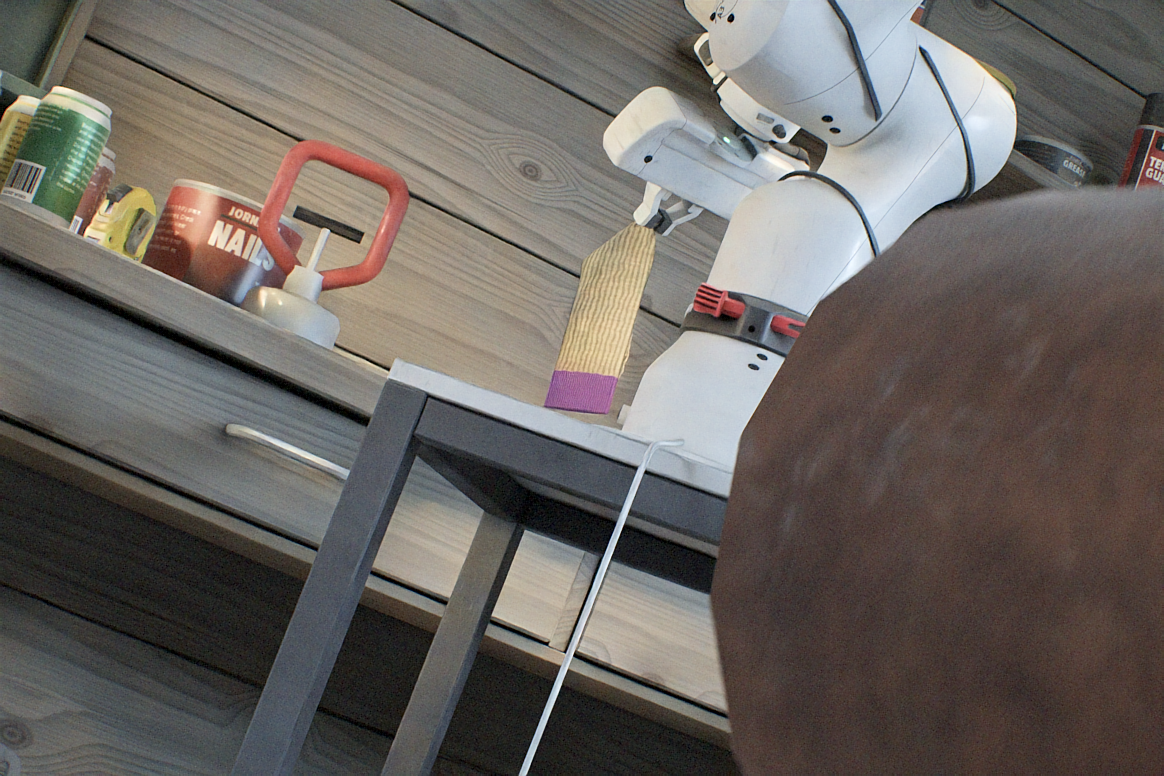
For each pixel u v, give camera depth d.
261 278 2.235
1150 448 0.195
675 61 2.819
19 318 1.957
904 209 1.757
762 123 2.203
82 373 1.984
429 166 2.681
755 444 0.244
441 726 1.919
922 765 0.218
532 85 2.735
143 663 2.553
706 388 1.637
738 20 1.720
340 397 2.063
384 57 2.650
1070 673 0.196
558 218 2.758
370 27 2.640
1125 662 0.191
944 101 1.763
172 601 2.566
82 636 2.521
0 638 2.479
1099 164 3.120
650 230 2.292
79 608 2.518
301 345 2.044
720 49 1.739
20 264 1.958
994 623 0.206
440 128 2.685
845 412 0.234
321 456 2.087
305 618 1.580
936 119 1.761
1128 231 0.224
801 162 2.307
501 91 2.717
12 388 1.957
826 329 0.246
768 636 0.237
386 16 2.648
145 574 2.551
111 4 2.502
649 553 1.914
